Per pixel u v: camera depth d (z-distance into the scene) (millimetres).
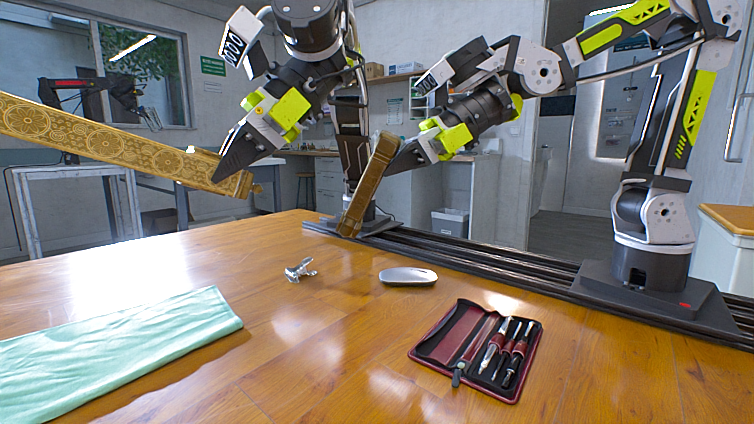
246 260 700
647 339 420
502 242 2874
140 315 476
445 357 378
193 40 3681
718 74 1691
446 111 436
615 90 3903
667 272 459
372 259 706
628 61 3789
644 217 458
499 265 653
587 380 348
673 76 447
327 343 412
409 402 318
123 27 3291
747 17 1428
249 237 869
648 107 475
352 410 309
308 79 340
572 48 412
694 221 1778
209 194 4020
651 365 371
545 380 348
